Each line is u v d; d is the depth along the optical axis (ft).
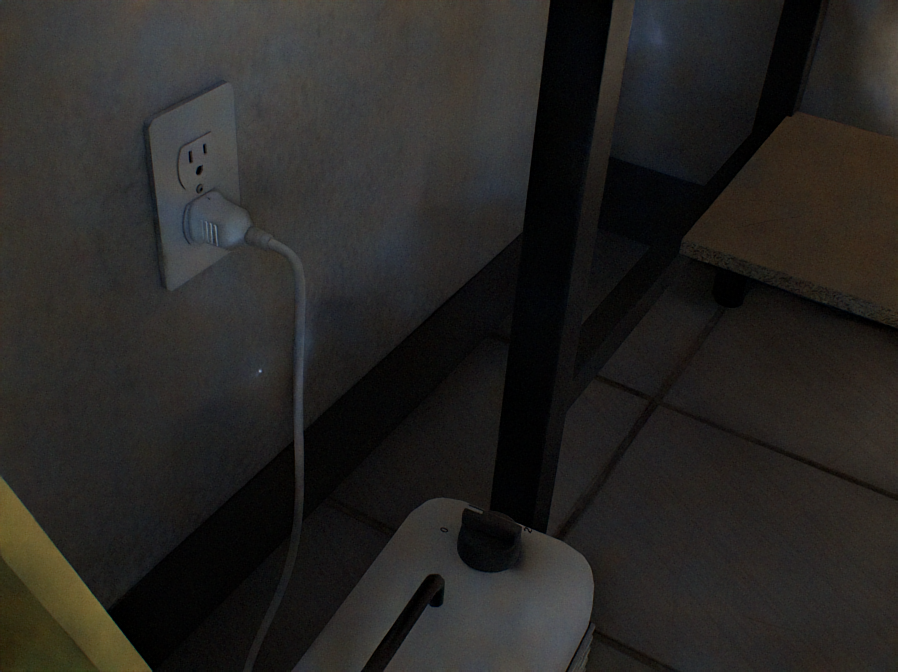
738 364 3.878
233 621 2.866
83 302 2.038
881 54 3.636
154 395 2.333
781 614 2.988
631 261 4.376
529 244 2.202
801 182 3.285
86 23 1.804
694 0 3.876
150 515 2.483
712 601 3.011
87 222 1.972
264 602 2.921
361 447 3.321
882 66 3.653
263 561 3.033
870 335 4.062
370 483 3.299
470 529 2.118
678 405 3.680
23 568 0.601
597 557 3.116
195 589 2.758
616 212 4.475
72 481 2.198
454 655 1.945
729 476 3.412
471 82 3.106
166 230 2.147
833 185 3.281
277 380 2.760
